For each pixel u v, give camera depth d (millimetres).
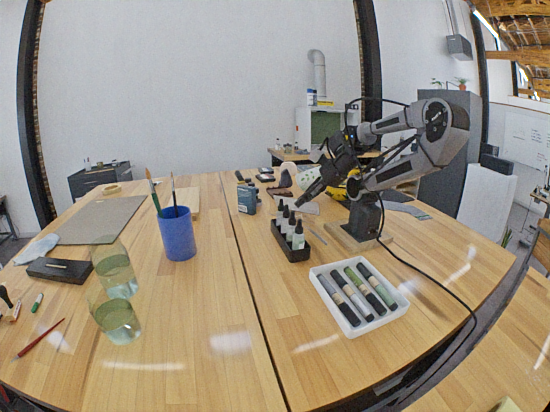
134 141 2287
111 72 1958
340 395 188
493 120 2936
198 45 2072
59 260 423
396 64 2528
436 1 2160
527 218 1871
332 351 258
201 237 598
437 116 241
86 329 274
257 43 2179
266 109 2464
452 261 385
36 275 365
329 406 188
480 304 248
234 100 2364
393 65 2527
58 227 639
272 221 599
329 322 312
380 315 293
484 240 422
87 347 239
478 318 893
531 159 1987
